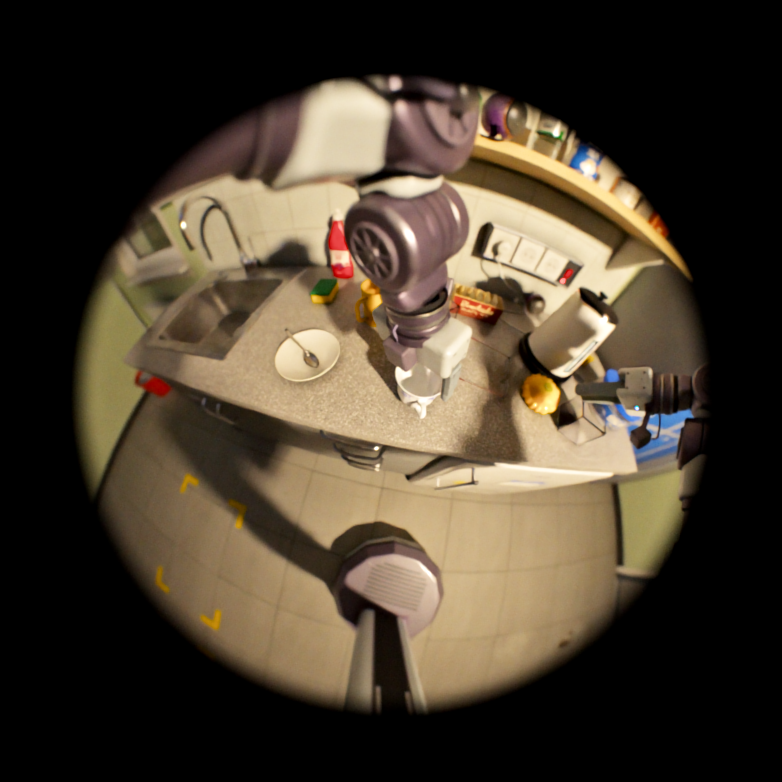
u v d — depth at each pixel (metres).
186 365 0.372
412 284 0.113
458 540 0.949
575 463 0.315
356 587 0.625
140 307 0.902
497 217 0.390
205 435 1.123
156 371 0.355
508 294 0.593
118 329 0.788
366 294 0.384
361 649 0.328
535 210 0.336
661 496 0.622
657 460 0.564
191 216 0.406
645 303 0.318
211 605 0.566
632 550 0.674
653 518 0.622
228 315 0.727
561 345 0.343
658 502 0.629
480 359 0.436
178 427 1.115
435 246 0.096
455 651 0.583
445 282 0.152
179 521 0.785
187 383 0.346
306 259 0.615
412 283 0.111
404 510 1.033
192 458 1.021
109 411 0.797
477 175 0.309
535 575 0.806
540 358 0.401
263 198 0.403
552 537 0.928
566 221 0.324
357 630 0.449
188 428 1.126
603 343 0.508
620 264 0.311
